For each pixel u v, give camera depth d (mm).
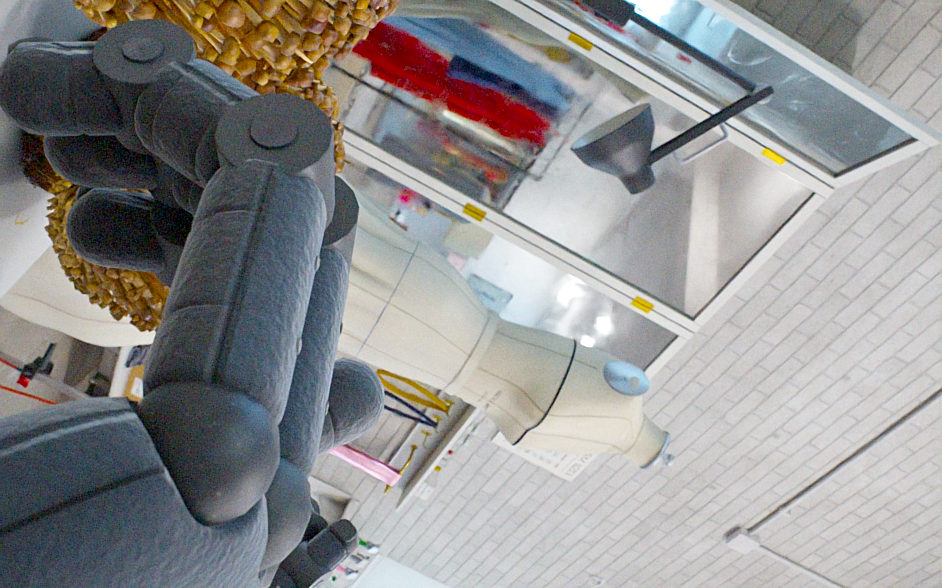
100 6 219
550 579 4341
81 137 146
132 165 149
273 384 105
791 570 3874
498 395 1927
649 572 4119
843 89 2152
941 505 3408
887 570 3730
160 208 163
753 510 3674
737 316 3050
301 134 124
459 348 1873
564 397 1878
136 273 362
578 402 1884
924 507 3436
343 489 4251
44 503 85
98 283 356
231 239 111
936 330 2895
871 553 3683
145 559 91
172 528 93
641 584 4195
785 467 3468
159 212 163
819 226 2751
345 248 146
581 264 2984
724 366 3207
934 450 3234
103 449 90
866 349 3012
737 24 2114
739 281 2880
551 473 3816
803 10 2343
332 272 141
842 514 3568
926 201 2611
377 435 3923
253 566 111
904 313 2882
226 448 96
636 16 1706
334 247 143
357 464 3894
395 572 4719
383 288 1809
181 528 94
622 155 1713
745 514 3702
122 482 90
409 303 1819
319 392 130
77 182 151
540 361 1891
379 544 4490
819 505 3565
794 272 2881
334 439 179
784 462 3452
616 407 1898
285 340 109
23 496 84
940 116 2436
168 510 92
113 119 132
